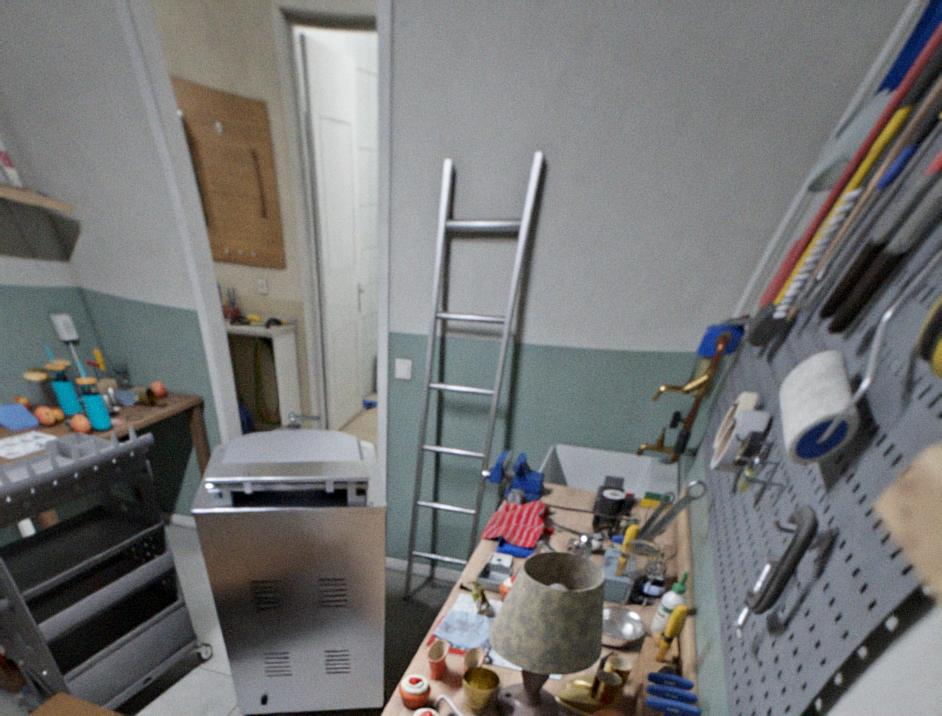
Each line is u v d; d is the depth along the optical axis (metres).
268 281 4.614
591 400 2.551
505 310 2.455
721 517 1.344
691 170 2.114
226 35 4.049
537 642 1.033
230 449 2.037
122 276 2.993
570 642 1.023
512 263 2.355
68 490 1.851
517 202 2.260
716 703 1.068
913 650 0.566
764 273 2.150
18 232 2.878
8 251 2.844
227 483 1.722
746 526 1.118
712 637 1.219
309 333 4.729
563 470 2.745
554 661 1.042
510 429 2.753
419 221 2.389
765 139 2.066
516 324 2.471
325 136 4.301
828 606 0.688
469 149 2.243
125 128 2.662
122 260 2.948
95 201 2.857
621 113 2.107
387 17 2.198
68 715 1.857
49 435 2.643
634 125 2.108
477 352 2.592
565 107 2.134
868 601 0.614
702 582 1.451
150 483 2.148
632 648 1.446
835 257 1.122
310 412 5.181
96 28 2.567
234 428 3.355
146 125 2.622
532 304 2.409
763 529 1.009
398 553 3.434
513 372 2.591
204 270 2.849
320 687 2.318
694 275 2.216
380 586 2.012
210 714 2.511
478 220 2.277
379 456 3.070
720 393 2.027
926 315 0.807
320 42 4.163
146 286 2.971
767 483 0.976
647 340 2.353
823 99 2.030
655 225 2.183
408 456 3.025
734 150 2.083
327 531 1.850
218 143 4.275
